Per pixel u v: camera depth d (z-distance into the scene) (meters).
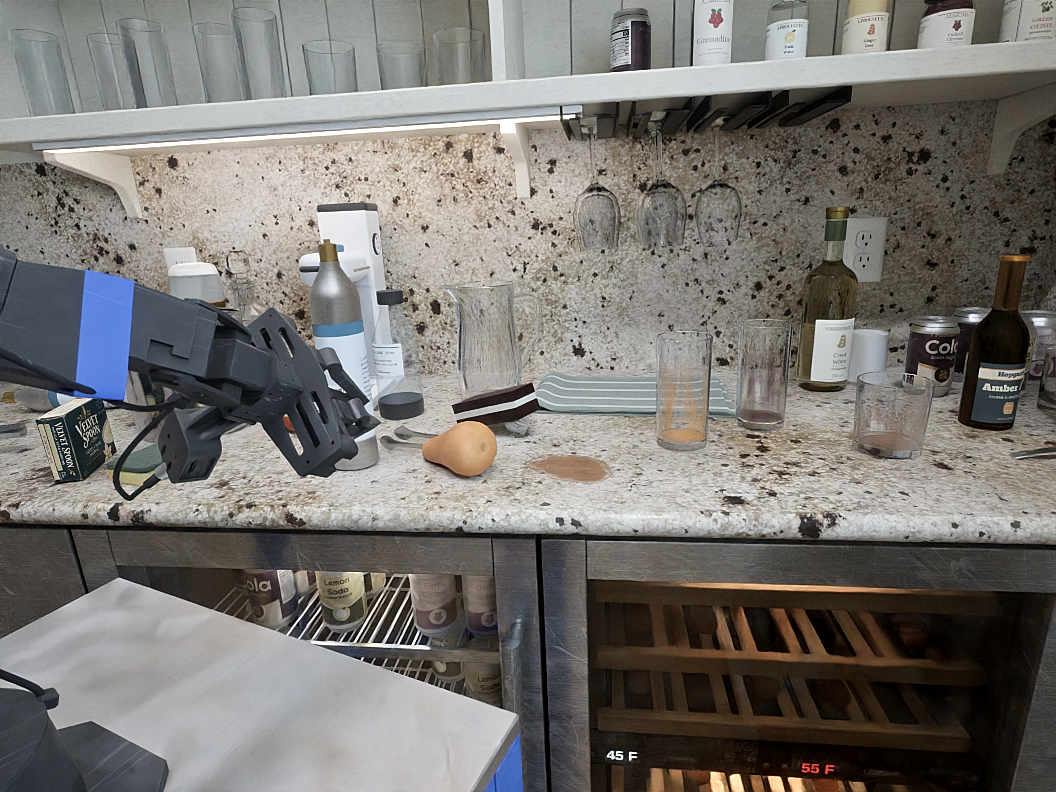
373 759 0.407
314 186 1.187
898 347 1.141
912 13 1.001
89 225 1.266
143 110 0.937
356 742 0.421
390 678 0.479
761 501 0.643
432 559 0.723
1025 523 0.583
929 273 1.098
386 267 1.216
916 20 1.003
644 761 0.847
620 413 0.948
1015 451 0.740
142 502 0.710
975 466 0.704
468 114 0.893
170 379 0.383
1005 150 1.012
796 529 0.608
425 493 0.699
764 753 0.819
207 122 0.931
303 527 0.680
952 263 1.089
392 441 0.834
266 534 0.742
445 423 0.943
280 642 0.527
